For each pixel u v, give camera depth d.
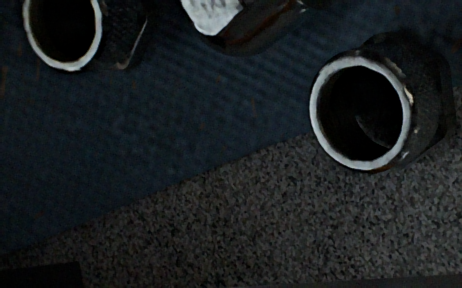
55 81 0.225
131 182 0.220
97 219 0.227
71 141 0.225
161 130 0.215
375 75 0.192
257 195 0.209
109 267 0.227
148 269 0.223
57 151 0.227
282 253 0.208
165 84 0.213
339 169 0.200
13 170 0.233
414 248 0.195
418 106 0.177
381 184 0.197
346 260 0.202
